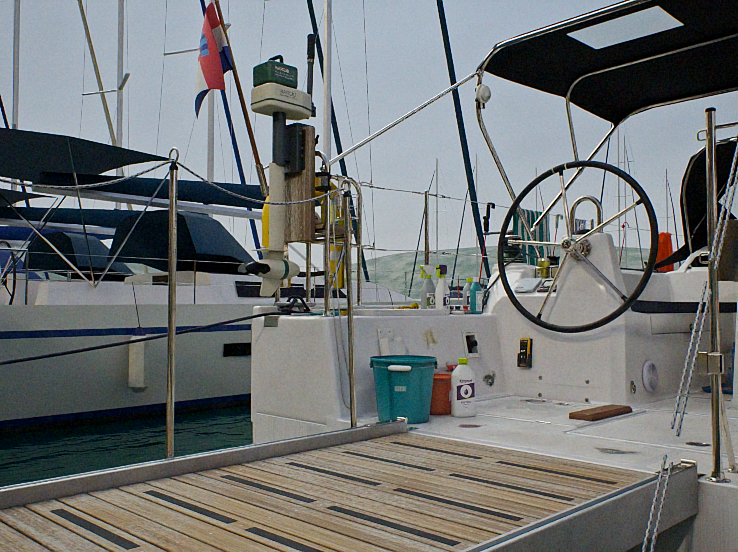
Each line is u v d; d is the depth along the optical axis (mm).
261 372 3296
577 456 2227
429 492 1802
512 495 1770
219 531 1485
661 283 5213
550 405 3359
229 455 2100
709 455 2249
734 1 3510
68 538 1443
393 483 1889
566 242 3496
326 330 3003
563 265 3545
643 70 4479
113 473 1848
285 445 2249
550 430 2689
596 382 3456
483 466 2087
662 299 5104
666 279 5307
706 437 2557
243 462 2135
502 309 3880
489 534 1468
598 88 4752
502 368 3817
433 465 2097
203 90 3199
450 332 3578
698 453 2279
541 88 4517
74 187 1859
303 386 3085
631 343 3477
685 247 5683
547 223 5219
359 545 1399
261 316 3231
